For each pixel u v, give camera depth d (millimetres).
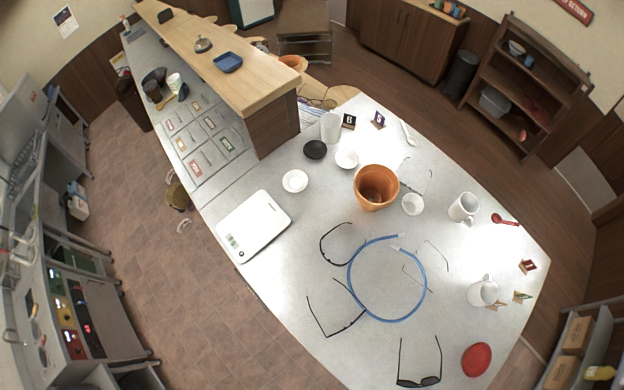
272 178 844
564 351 906
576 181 1842
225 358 1205
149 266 1460
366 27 2391
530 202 1720
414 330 605
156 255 1505
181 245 1554
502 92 1667
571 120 1406
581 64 1017
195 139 931
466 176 855
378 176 760
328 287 674
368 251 725
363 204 694
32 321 437
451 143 2005
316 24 2206
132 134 2089
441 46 1881
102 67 1948
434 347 575
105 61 1933
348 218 776
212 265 1499
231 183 835
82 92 1889
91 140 2097
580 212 1648
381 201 792
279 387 1134
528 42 1370
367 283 679
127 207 1682
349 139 927
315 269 700
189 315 1322
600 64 834
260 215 760
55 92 1417
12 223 671
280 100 730
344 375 548
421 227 760
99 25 1538
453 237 740
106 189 1764
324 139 899
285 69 728
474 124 2140
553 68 1304
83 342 615
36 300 501
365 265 705
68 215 1607
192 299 1377
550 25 1070
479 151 1974
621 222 1108
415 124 2097
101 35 1652
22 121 814
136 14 1854
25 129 877
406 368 550
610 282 936
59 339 458
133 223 1616
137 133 2091
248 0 2612
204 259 1516
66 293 711
